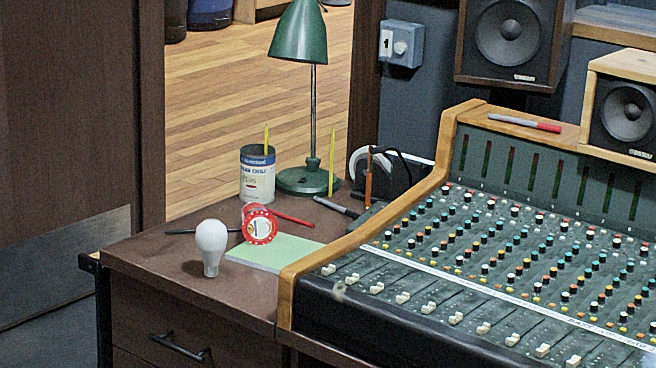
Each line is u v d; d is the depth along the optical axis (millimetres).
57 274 3413
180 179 4555
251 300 1957
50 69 3185
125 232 3590
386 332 1728
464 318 1734
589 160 1981
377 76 2851
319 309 1805
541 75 2255
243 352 1986
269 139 5069
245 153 2334
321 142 5063
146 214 3733
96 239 3500
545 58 2240
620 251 1908
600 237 1951
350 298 1766
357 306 1754
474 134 2115
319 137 5127
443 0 2677
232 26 7073
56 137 3268
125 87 3425
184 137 5042
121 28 3349
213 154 4851
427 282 1847
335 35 6973
